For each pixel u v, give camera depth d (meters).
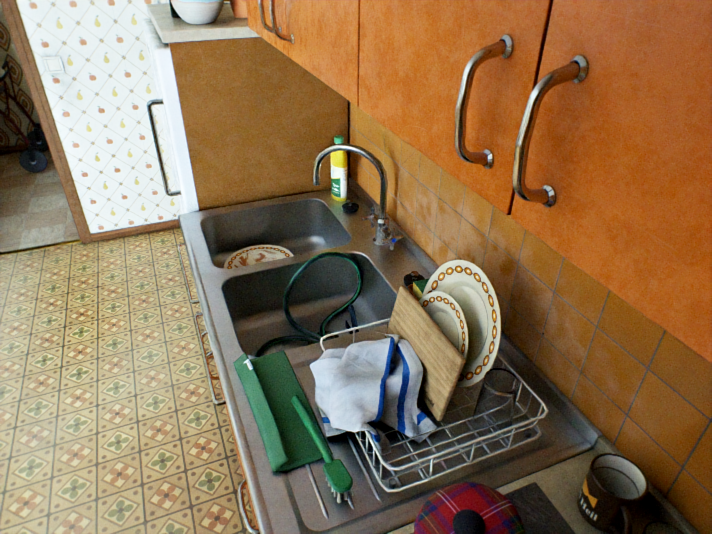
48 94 2.722
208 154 1.634
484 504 0.512
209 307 1.266
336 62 0.880
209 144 1.619
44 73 2.666
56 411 2.108
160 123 3.009
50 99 2.737
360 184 1.782
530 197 0.450
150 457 1.931
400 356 1.036
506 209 0.527
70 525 1.712
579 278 0.899
